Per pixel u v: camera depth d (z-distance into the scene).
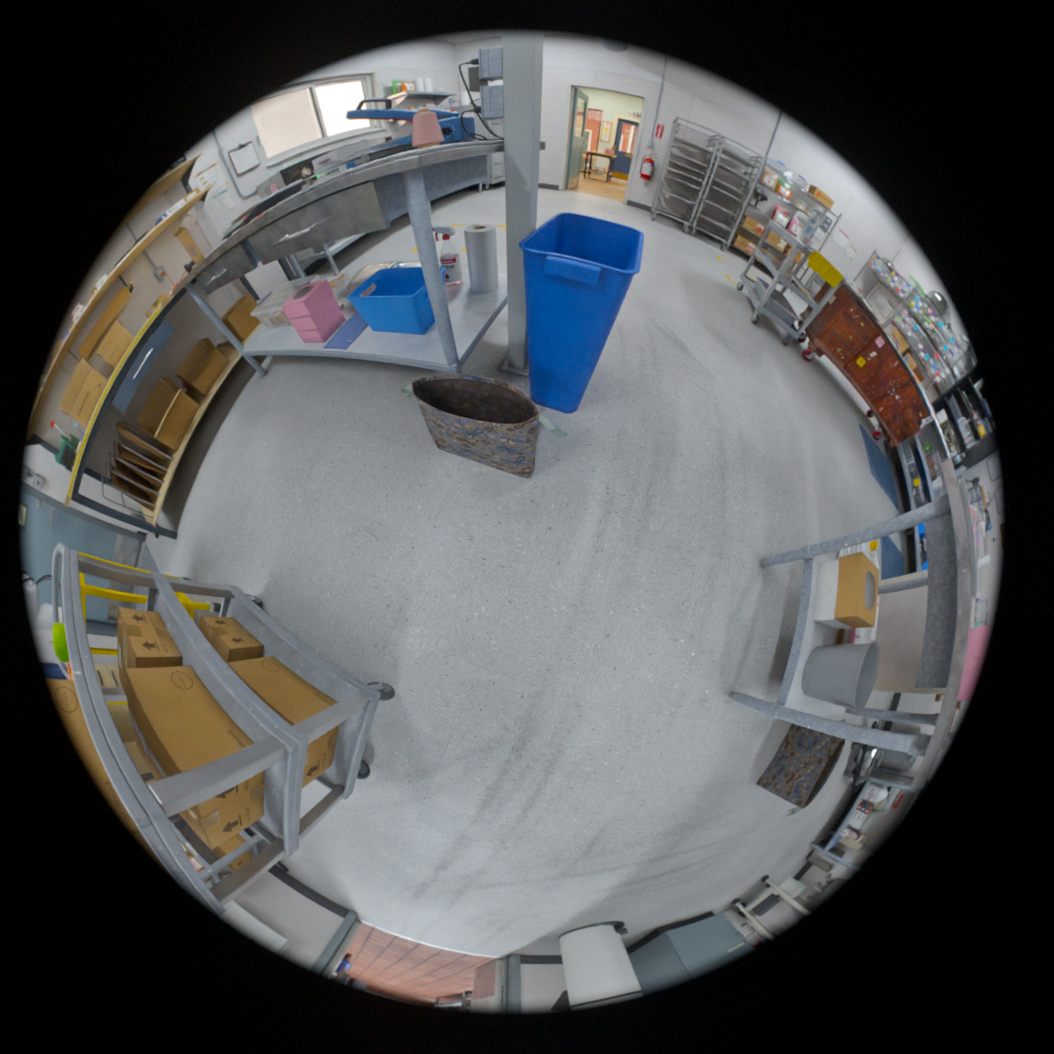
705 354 1.164
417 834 0.608
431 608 0.856
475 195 2.089
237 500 0.961
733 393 1.096
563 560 0.894
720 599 0.847
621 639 0.826
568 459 0.983
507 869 0.553
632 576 0.877
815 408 1.127
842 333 0.754
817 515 0.926
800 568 0.862
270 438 1.041
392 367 1.115
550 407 1.026
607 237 0.584
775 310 1.115
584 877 0.519
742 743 0.677
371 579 0.878
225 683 0.300
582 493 0.950
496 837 0.617
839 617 0.437
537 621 0.846
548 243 0.562
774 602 0.831
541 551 0.902
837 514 0.927
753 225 1.258
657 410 1.046
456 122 0.181
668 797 0.640
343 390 1.091
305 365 1.162
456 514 0.934
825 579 0.547
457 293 0.901
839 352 0.895
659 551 0.897
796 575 0.855
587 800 0.665
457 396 0.767
